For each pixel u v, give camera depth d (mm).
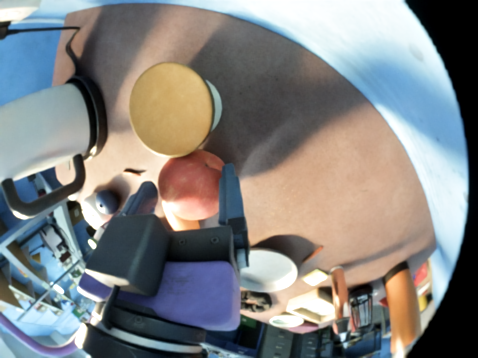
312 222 190
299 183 178
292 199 191
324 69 111
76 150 244
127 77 209
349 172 142
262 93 154
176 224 237
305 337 1211
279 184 191
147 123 158
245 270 273
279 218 210
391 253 129
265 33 120
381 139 104
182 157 165
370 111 101
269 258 238
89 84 224
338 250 184
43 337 1536
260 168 193
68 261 1332
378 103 85
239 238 91
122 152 279
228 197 113
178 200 157
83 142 246
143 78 137
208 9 128
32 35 376
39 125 163
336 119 128
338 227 173
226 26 132
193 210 158
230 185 123
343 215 164
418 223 83
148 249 64
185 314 51
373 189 130
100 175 341
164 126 152
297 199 188
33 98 154
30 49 430
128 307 55
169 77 128
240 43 137
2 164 124
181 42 159
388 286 116
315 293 223
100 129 254
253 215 226
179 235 88
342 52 71
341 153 140
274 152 177
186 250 78
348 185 148
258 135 177
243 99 166
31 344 119
